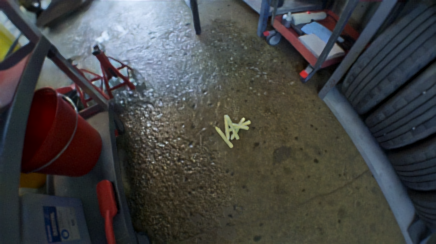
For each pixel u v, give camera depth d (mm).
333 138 715
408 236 452
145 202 630
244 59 953
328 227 551
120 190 499
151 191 650
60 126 377
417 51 304
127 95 875
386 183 567
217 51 992
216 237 566
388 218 529
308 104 801
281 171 665
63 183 528
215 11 1222
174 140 747
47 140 332
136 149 734
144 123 795
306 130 740
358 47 499
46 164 343
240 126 716
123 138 761
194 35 1080
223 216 600
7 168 167
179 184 660
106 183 488
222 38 1051
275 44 986
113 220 474
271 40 956
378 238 500
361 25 804
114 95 883
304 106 797
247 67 923
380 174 587
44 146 327
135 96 869
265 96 830
